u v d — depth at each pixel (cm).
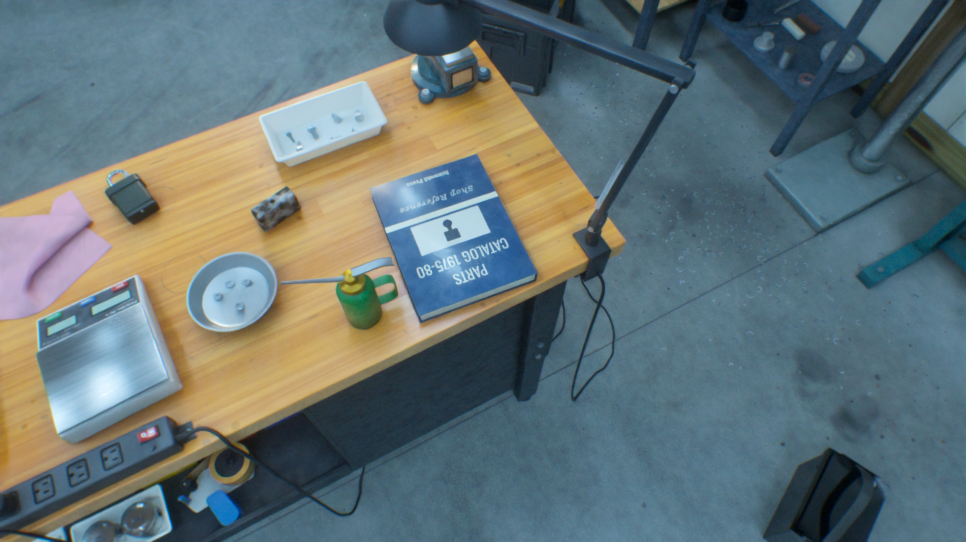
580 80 264.0
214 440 97.1
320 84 262.9
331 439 144.5
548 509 181.1
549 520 179.6
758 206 232.6
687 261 221.2
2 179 238.9
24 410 99.3
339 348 104.4
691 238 225.8
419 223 112.9
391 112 129.8
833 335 207.4
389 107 130.5
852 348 205.2
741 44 238.7
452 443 190.3
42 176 239.6
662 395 197.5
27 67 267.9
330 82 263.5
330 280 94.0
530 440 190.7
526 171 122.4
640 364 202.5
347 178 121.6
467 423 193.3
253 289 108.6
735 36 240.8
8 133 250.0
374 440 161.0
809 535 158.1
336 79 264.3
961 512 180.6
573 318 210.5
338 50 272.8
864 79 229.8
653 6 249.4
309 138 126.2
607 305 212.8
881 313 211.3
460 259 109.3
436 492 183.4
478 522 179.4
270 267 108.0
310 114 127.5
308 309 107.9
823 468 167.3
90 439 97.1
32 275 109.3
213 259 108.8
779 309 212.1
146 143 247.5
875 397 197.2
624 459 187.9
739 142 247.5
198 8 286.1
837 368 201.8
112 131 250.5
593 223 105.2
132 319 100.9
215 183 121.0
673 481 184.8
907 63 234.8
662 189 236.4
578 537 177.4
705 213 231.1
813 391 198.1
